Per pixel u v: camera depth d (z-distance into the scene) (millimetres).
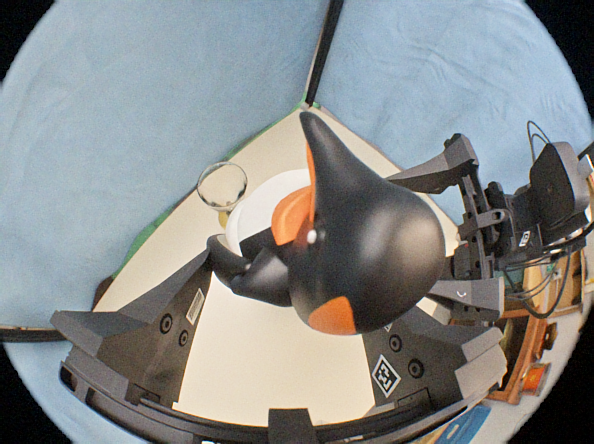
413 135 408
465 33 147
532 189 65
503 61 124
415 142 418
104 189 213
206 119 310
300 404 275
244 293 62
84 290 246
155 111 206
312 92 484
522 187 96
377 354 69
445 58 222
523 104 142
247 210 81
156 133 234
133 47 113
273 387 286
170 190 350
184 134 287
